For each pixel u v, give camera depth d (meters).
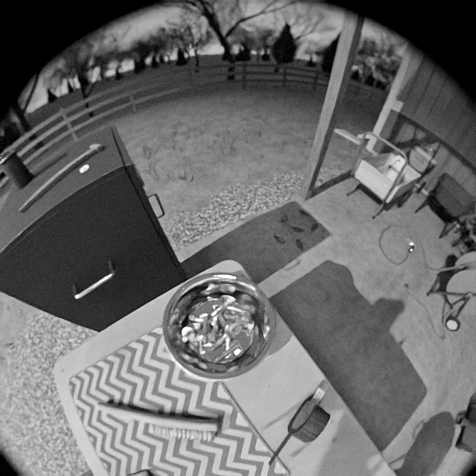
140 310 0.404
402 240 1.496
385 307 1.187
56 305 0.357
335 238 1.452
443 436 0.689
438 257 1.435
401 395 0.899
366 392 0.934
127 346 0.362
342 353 1.053
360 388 0.948
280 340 0.382
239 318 0.362
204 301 0.411
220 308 0.349
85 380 0.318
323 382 0.335
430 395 0.866
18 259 0.211
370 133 0.955
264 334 0.337
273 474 0.253
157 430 0.275
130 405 0.306
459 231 1.702
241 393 0.334
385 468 0.235
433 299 1.215
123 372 0.336
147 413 0.290
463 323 1.100
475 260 0.889
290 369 0.356
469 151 1.036
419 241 1.486
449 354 0.988
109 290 0.460
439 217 1.772
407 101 1.335
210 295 0.406
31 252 0.227
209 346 0.371
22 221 0.201
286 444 0.286
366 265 1.344
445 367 0.945
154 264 0.501
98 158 0.271
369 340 1.084
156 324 0.391
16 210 0.222
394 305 1.194
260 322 0.365
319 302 1.203
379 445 0.761
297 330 1.121
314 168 1.311
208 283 0.378
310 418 0.255
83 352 0.350
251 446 0.283
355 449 0.269
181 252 1.359
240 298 0.401
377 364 1.009
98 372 0.330
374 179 1.319
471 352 0.966
